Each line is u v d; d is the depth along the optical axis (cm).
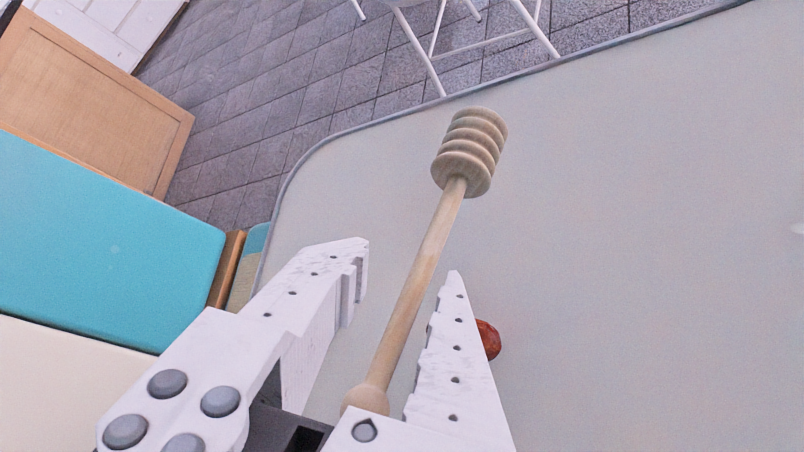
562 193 33.8
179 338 9.9
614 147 32.9
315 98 209.3
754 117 28.6
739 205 27.2
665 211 29.3
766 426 22.8
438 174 17.8
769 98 28.5
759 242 25.9
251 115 236.9
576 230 32.1
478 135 17.6
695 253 27.5
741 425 23.3
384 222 42.6
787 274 24.6
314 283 13.4
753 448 22.7
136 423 8.2
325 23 231.6
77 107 231.1
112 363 85.1
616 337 28.1
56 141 222.6
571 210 32.9
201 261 99.0
